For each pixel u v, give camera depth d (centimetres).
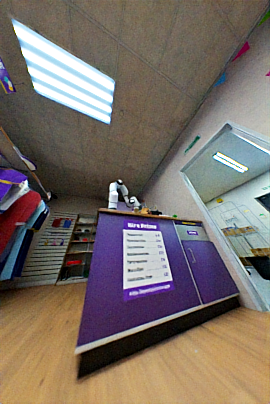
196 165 252.0
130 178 311.8
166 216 108.5
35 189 183.0
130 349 49.1
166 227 101.9
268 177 279.8
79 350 41.5
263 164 261.1
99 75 130.5
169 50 121.0
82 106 155.8
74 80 133.0
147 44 116.8
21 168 141.5
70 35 109.7
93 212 361.6
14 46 113.5
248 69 107.3
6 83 116.4
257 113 95.0
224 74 128.3
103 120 172.9
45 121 175.1
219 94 134.3
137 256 73.4
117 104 160.8
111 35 111.0
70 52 114.9
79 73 128.3
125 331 49.5
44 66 122.3
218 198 393.0
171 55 124.1
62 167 261.9
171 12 102.1
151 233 90.3
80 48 116.8
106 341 45.5
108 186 340.2
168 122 186.3
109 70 131.5
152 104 163.1
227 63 128.2
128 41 114.6
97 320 48.2
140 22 105.7
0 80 110.2
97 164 259.6
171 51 121.7
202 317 69.5
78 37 111.0
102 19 103.3
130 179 315.7
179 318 64.1
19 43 108.7
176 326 61.2
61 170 270.3
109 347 47.1
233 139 198.8
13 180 106.5
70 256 261.7
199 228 122.7
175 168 198.2
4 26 103.8
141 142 216.0
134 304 56.9
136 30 109.3
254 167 268.8
